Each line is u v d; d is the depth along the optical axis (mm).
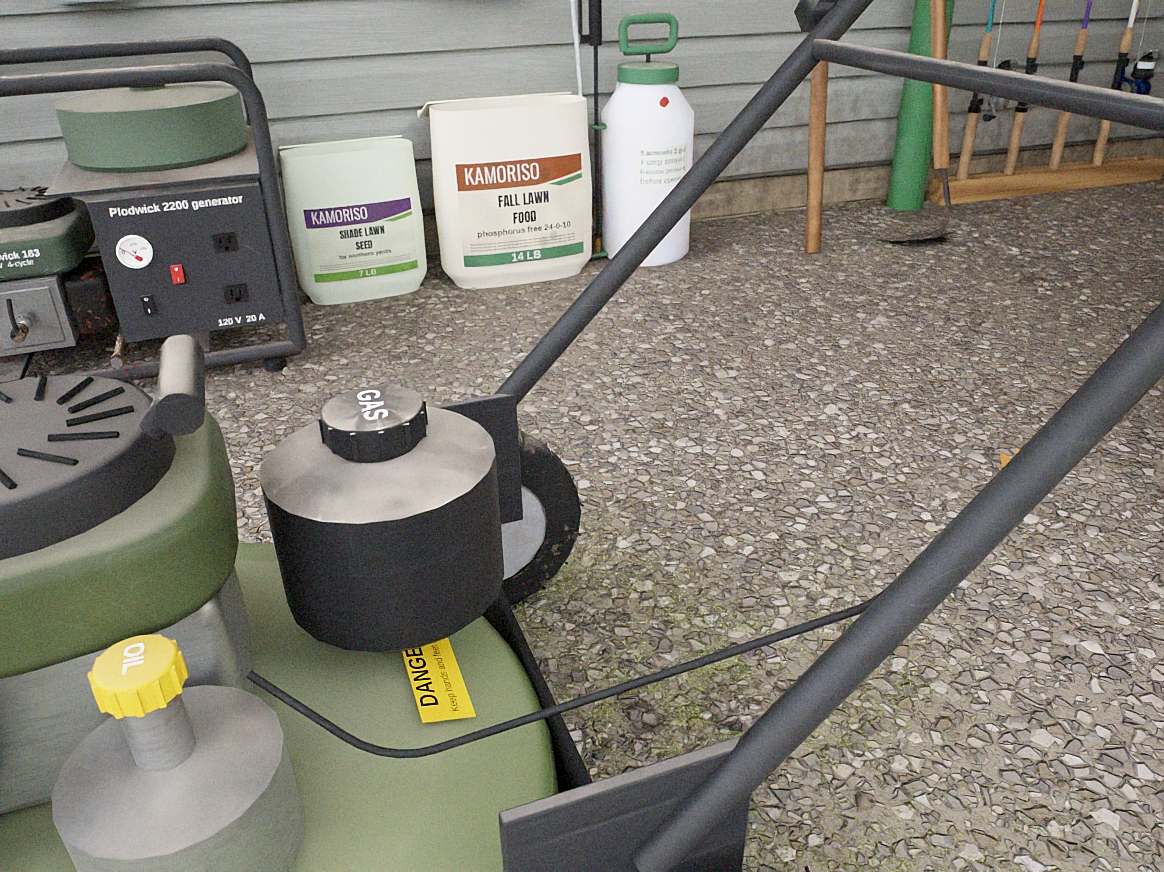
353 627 564
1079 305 1648
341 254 1643
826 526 1050
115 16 1557
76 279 1351
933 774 740
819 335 1531
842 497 1103
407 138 1817
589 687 833
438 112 1600
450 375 1420
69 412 485
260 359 1431
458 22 1750
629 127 1727
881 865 665
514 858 417
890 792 726
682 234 1858
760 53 1997
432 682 607
